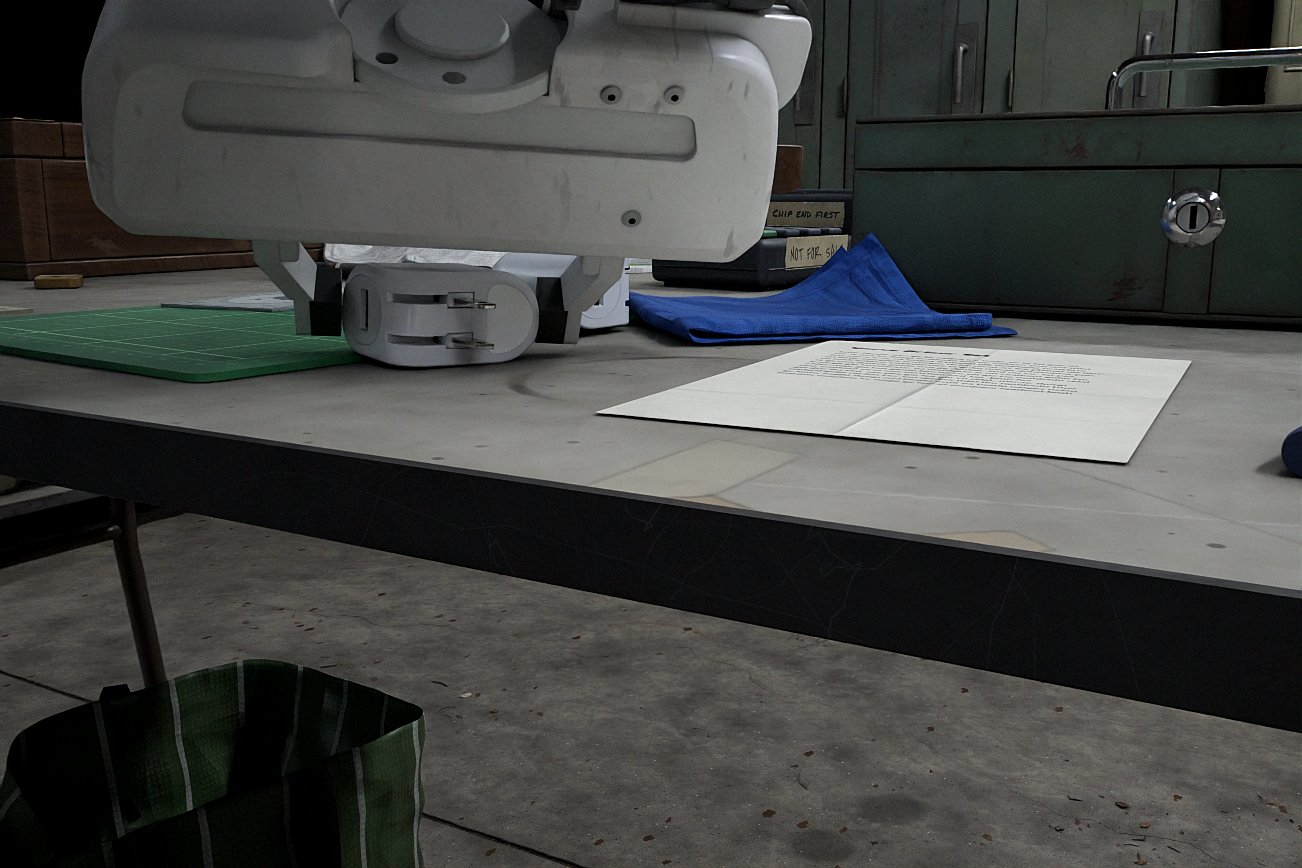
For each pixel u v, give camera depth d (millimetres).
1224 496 223
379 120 340
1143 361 401
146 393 339
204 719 1208
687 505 215
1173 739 1807
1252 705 171
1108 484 233
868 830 1547
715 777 1687
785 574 206
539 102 339
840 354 418
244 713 1243
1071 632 183
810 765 1723
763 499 221
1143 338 474
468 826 1556
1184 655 175
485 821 1568
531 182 359
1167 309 517
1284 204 489
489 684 2008
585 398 331
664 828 1551
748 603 211
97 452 300
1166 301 517
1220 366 395
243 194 349
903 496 223
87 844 1127
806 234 745
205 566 2647
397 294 383
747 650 2160
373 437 277
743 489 228
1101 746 1784
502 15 349
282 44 307
